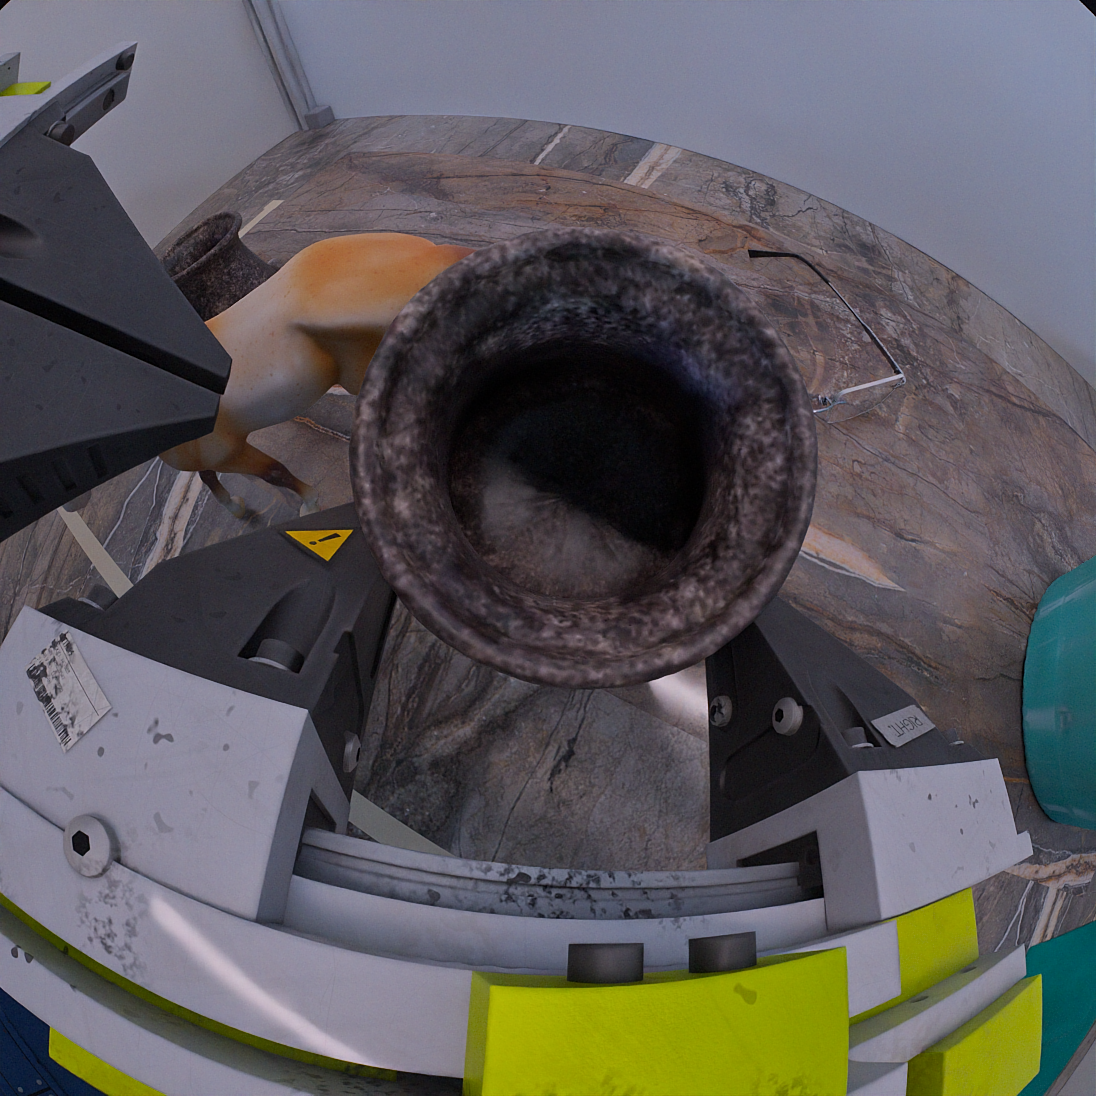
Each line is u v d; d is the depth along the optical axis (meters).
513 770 0.194
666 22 0.214
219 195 0.393
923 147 0.200
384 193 0.333
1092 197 0.113
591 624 0.067
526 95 0.340
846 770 0.052
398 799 0.193
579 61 0.283
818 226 0.293
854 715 0.065
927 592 0.202
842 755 0.054
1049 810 0.146
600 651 0.063
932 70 0.135
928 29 0.104
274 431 0.256
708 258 0.278
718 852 0.073
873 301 0.263
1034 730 0.159
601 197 0.306
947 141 0.180
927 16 0.095
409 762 0.198
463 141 0.359
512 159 0.337
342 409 0.256
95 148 0.218
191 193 0.373
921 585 0.203
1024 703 0.172
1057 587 0.178
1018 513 0.209
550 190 0.313
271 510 0.240
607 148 0.338
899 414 0.234
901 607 0.201
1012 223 0.196
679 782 0.188
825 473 0.225
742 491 0.068
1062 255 0.177
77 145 0.195
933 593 0.201
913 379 0.241
